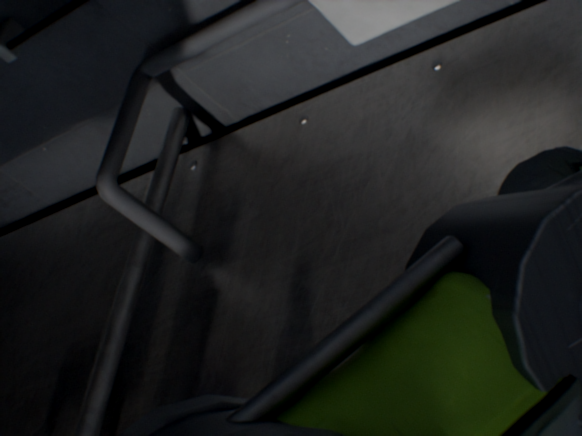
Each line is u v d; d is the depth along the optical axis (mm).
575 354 67
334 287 722
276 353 724
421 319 70
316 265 749
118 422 805
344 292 712
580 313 67
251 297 780
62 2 857
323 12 735
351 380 69
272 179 849
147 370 818
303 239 776
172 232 836
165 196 899
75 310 950
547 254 67
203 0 830
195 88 926
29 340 979
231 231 848
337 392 68
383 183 749
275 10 773
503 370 67
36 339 970
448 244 74
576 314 67
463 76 756
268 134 893
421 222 698
